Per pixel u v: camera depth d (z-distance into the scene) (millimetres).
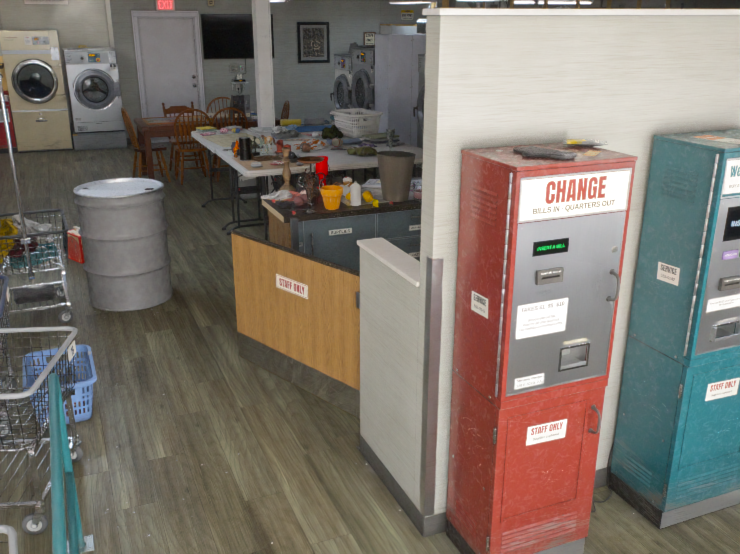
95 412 4039
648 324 3016
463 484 2868
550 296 2460
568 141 2601
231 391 4265
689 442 2998
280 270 3882
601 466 3365
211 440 3772
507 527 2739
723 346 2882
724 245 2708
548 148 2561
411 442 3060
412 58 10044
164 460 3602
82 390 4268
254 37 8319
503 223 2362
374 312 3255
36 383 2889
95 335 5014
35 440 3015
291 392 4254
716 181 2612
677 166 2767
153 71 12369
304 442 3754
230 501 3297
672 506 3086
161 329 5110
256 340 4212
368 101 10569
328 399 3849
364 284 3324
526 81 2582
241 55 12721
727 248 2719
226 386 4322
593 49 2648
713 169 2617
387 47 9901
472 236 2554
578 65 2645
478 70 2496
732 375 2972
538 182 2296
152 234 5355
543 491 2754
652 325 2996
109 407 4090
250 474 3492
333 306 3636
